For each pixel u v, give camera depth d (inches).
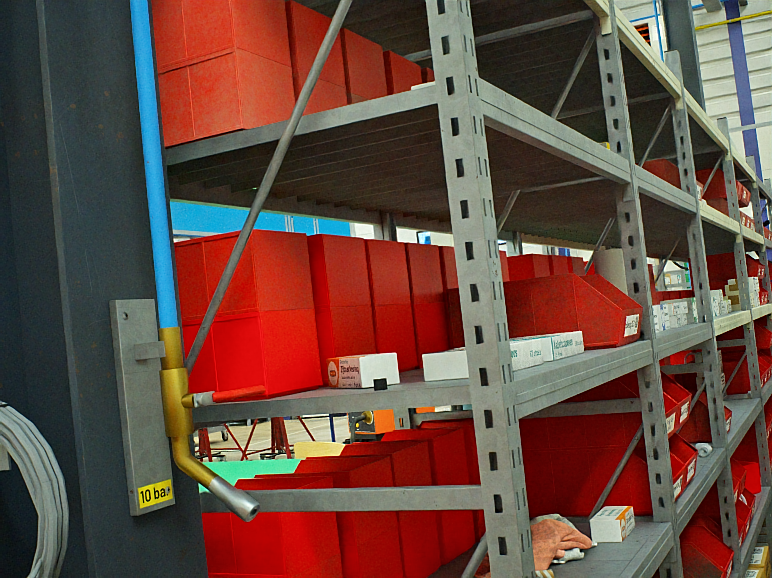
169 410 43.36
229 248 52.82
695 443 114.75
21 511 46.94
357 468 58.75
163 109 54.52
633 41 85.78
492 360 42.99
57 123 42.36
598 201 97.53
